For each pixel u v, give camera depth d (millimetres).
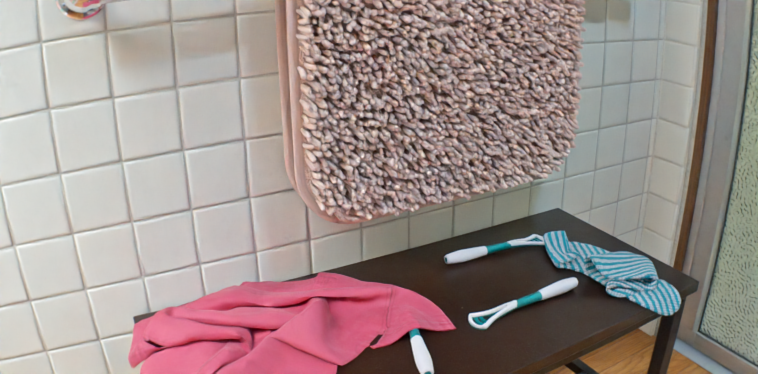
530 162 924
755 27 981
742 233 1091
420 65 781
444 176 847
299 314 732
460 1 776
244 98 785
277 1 730
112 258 760
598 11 1030
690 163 1152
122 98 708
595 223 1198
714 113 1089
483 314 788
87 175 713
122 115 713
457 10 773
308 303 805
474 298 838
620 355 1251
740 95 1029
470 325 777
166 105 737
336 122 747
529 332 756
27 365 737
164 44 712
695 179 1147
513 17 834
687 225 1184
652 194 1249
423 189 847
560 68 890
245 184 822
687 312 1236
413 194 842
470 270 911
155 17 696
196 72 743
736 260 1113
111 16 669
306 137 738
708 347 1191
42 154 676
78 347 770
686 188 1171
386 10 736
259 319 742
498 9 803
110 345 793
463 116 832
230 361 673
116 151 723
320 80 726
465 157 863
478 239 1005
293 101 733
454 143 840
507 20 828
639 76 1133
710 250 1160
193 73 742
